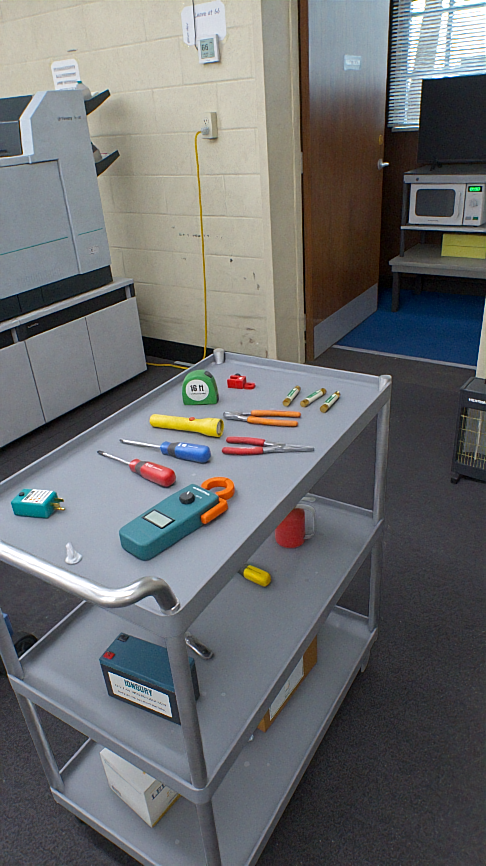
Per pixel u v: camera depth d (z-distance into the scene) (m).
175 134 3.104
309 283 3.410
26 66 3.463
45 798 1.412
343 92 3.251
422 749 1.451
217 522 0.897
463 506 2.281
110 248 3.721
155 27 2.906
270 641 1.137
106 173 3.476
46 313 2.893
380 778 1.396
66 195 2.870
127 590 0.655
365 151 3.651
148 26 2.924
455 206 3.923
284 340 3.382
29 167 2.688
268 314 3.254
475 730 1.484
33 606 1.975
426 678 1.625
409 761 1.427
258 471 1.013
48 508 0.933
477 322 4.050
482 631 1.752
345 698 1.589
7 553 0.729
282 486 0.968
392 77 4.239
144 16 2.913
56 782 1.246
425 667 1.656
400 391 3.199
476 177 3.754
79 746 1.522
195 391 1.241
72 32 3.185
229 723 0.992
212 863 0.975
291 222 3.167
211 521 0.900
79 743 1.530
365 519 1.444
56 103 2.717
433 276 4.687
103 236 3.111
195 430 1.136
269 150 2.860
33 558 0.714
